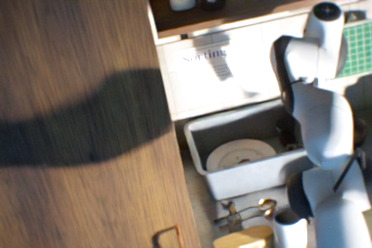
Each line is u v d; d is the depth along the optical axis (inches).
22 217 84.53
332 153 72.19
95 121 79.33
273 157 99.40
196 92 106.79
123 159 82.22
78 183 83.11
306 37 83.32
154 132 80.94
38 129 78.96
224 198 102.77
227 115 107.55
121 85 77.52
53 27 73.31
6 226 84.89
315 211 70.78
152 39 75.29
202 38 102.67
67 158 81.25
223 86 106.84
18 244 86.41
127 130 80.39
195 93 106.85
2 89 76.06
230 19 92.59
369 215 96.67
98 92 77.60
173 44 102.58
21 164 80.91
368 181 71.24
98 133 80.13
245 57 105.00
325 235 69.20
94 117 79.06
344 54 82.35
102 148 81.16
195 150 102.85
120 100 78.41
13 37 73.33
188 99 107.32
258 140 109.91
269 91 108.32
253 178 101.40
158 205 86.05
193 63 104.36
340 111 74.17
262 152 106.70
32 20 72.67
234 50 104.22
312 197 72.13
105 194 84.33
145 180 84.03
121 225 86.86
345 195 71.67
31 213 84.40
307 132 73.57
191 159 109.93
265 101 109.10
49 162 81.23
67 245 87.38
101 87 77.35
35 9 72.14
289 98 77.44
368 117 110.77
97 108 78.55
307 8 100.23
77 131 79.68
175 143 82.00
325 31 81.91
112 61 75.99
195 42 102.84
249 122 108.49
